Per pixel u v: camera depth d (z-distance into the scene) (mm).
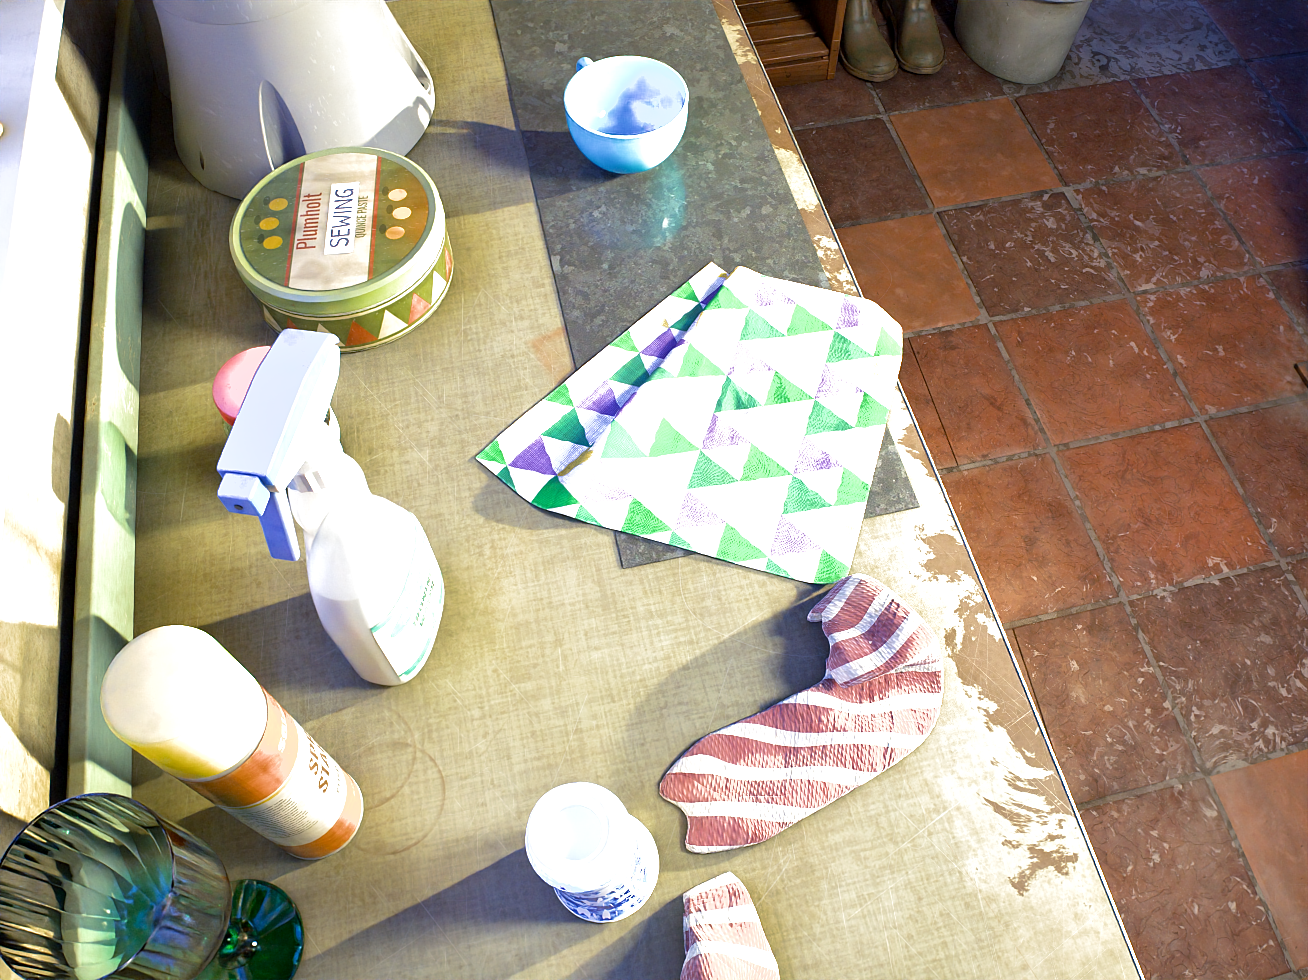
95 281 792
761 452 775
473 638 707
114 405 754
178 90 873
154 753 441
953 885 623
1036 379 1912
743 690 686
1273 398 1886
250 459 461
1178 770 1549
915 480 764
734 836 631
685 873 629
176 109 897
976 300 2009
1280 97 2298
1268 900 1454
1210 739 1572
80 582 664
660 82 910
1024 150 2211
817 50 2265
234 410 685
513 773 661
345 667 697
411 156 939
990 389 1901
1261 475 1805
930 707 676
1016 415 1872
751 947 584
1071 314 1987
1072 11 2141
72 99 842
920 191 2155
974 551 1738
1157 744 1570
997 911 615
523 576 729
